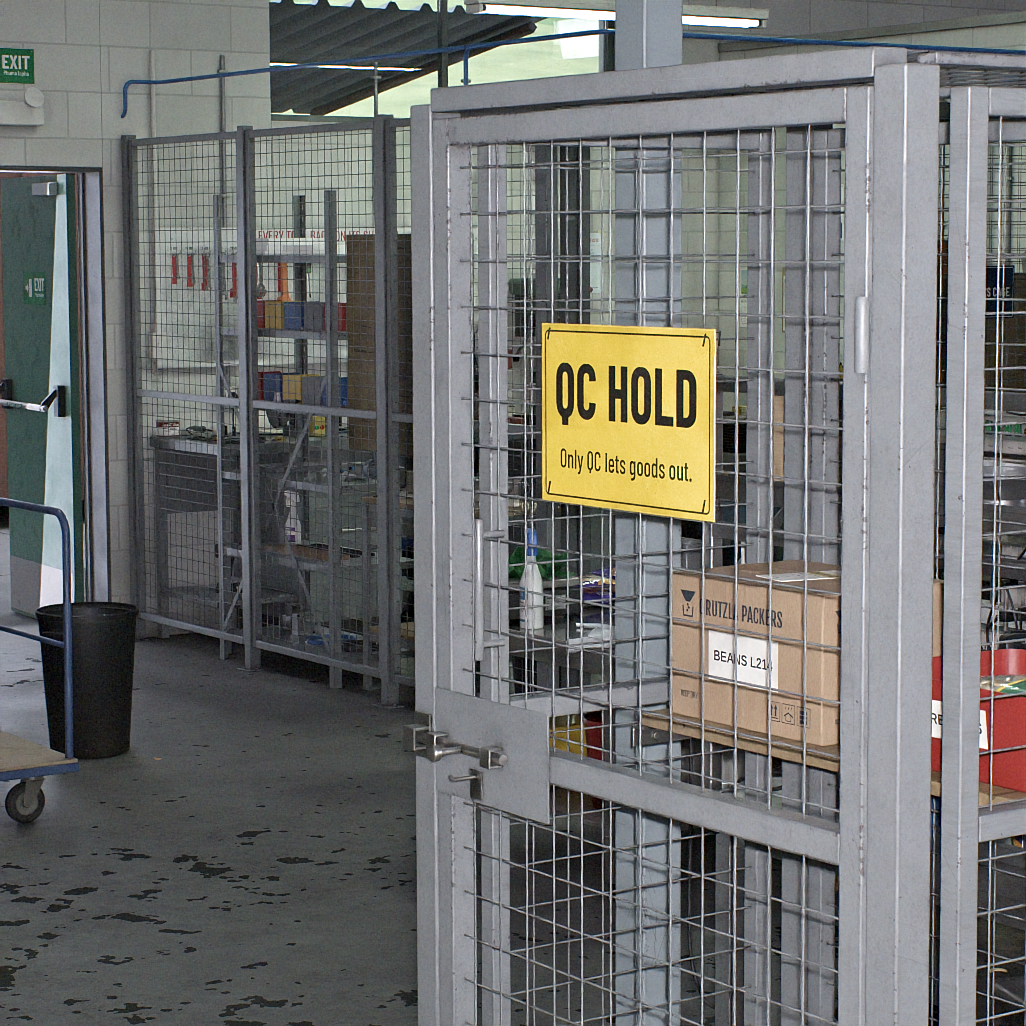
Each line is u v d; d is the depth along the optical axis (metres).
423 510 3.520
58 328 11.825
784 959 3.974
